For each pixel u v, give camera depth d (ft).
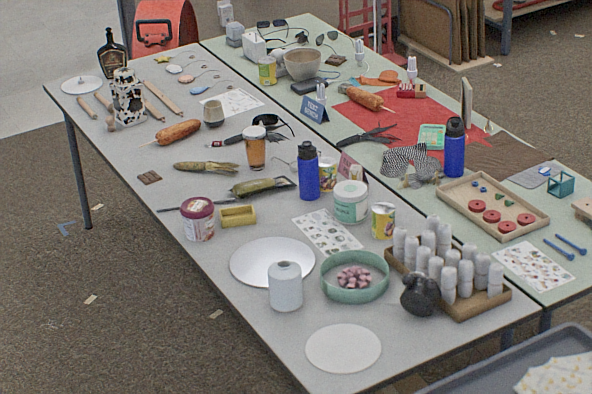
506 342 9.882
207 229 10.830
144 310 13.907
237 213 11.260
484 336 9.357
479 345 12.252
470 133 12.617
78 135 18.402
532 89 19.028
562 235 10.637
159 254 15.035
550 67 19.808
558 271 10.104
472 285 9.796
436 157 12.153
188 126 12.882
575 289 9.846
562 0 21.033
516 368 8.625
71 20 23.282
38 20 23.404
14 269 14.901
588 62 19.921
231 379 12.629
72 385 12.682
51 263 14.983
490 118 18.126
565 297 9.755
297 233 10.929
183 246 10.833
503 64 20.029
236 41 15.237
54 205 16.375
